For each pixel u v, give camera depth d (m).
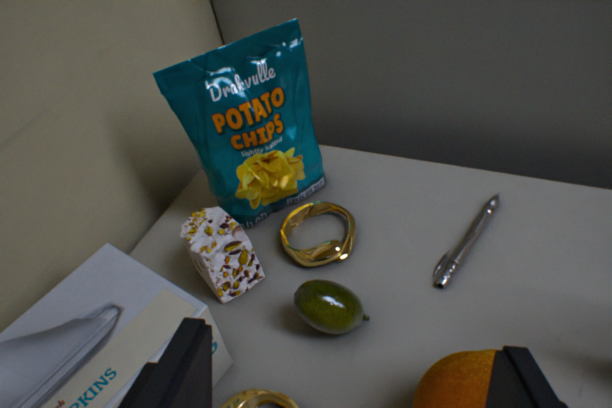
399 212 0.477
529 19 0.430
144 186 0.538
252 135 0.433
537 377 0.118
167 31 0.523
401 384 0.362
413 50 0.497
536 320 0.378
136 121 0.510
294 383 0.377
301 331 0.407
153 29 0.506
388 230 0.464
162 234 0.513
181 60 0.549
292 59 0.429
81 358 0.339
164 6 0.512
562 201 0.451
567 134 0.485
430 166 0.513
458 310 0.395
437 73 0.503
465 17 0.453
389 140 0.588
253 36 0.418
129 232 0.533
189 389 0.119
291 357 0.392
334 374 0.376
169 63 0.534
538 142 0.504
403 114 0.554
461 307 0.396
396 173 0.515
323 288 0.377
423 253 0.439
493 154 0.537
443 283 0.406
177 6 0.528
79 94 0.447
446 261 0.429
